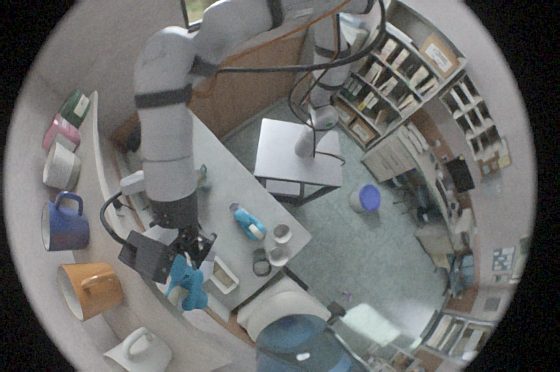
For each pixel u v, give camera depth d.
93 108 0.200
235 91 1.160
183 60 0.095
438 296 1.290
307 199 1.178
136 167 0.622
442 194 0.974
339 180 0.736
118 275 0.128
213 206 0.620
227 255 0.572
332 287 1.363
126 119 0.580
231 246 0.584
